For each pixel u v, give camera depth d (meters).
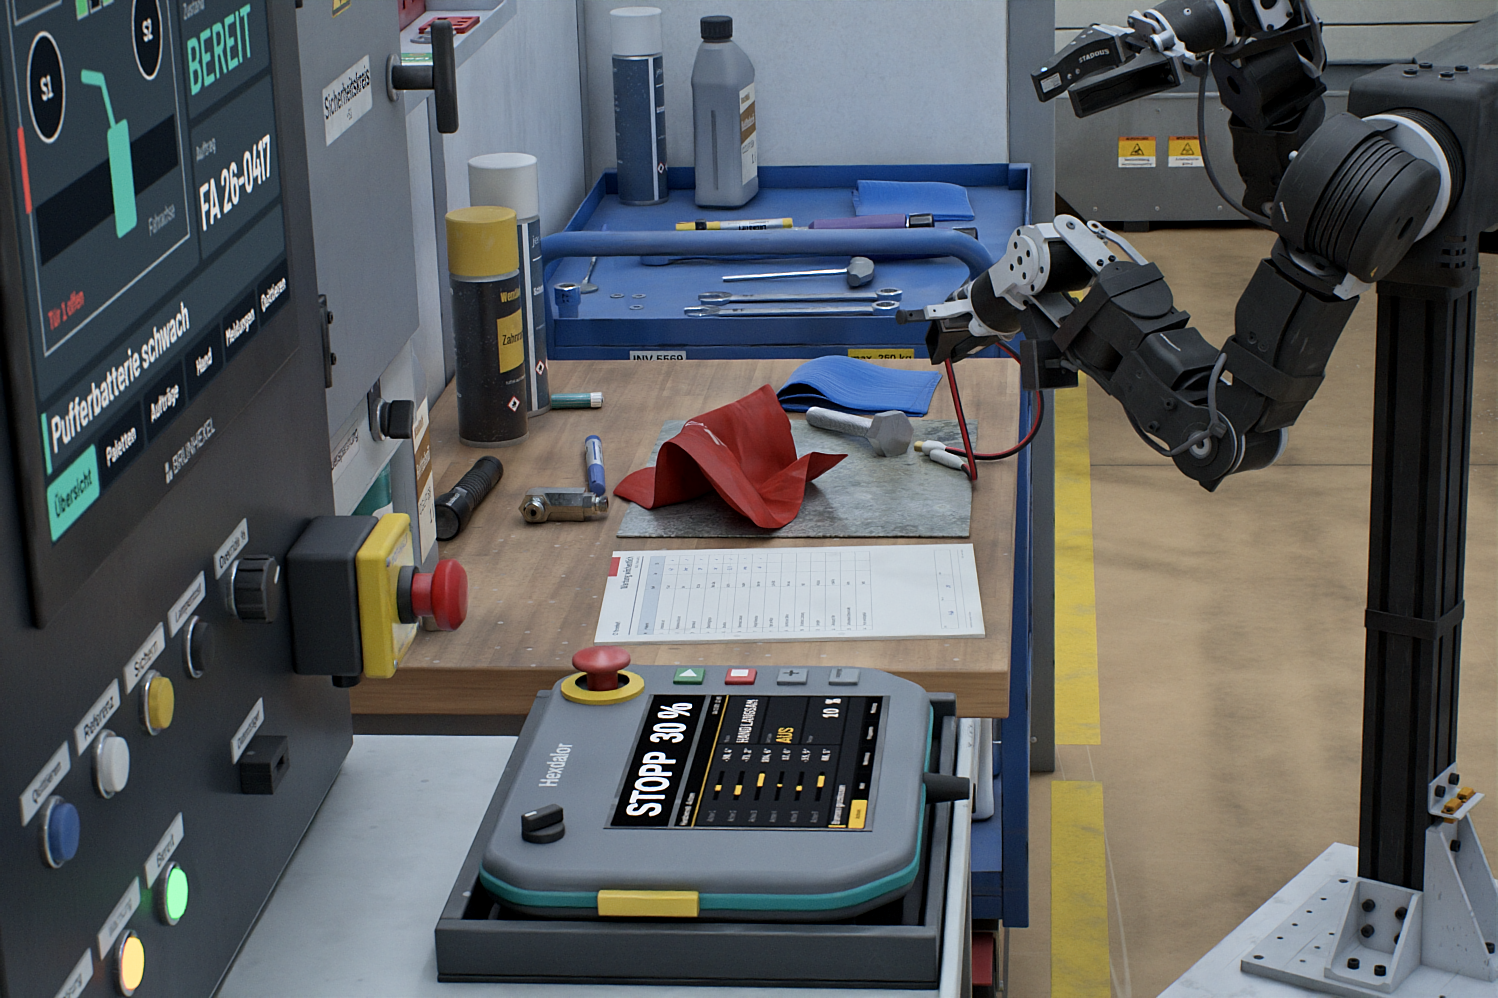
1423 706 2.473
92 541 1.253
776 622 2.299
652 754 1.620
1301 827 3.961
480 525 2.555
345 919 1.563
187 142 1.389
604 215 3.784
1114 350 2.390
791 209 3.784
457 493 2.540
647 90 3.786
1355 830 3.947
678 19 3.880
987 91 3.872
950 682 2.206
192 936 1.420
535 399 2.860
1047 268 2.404
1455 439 2.421
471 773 1.742
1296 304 2.257
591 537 2.516
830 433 2.772
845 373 2.911
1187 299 6.627
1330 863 2.760
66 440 1.218
